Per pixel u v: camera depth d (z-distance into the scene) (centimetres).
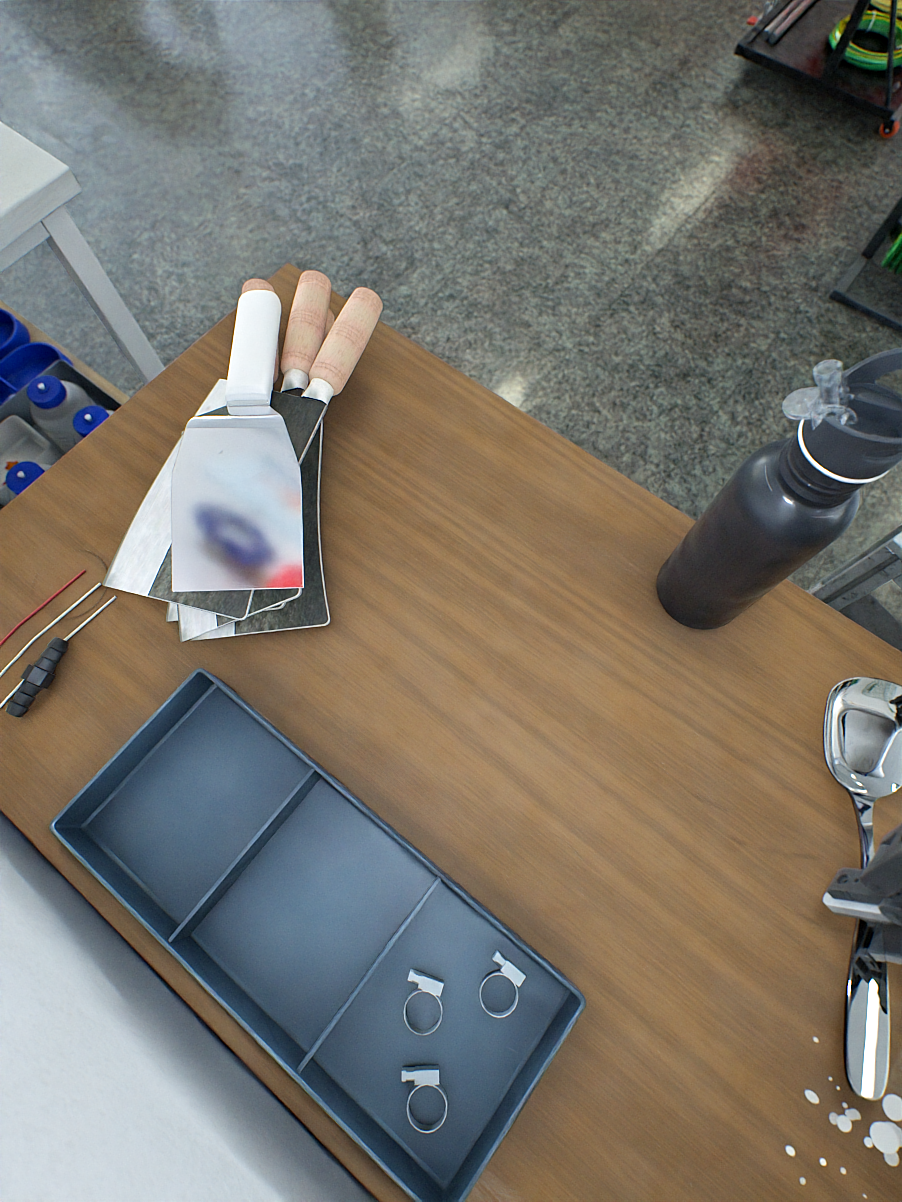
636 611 53.5
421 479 58.0
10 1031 33.4
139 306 176.4
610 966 44.5
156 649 52.6
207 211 188.8
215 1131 38.3
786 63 194.1
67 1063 34.4
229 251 183.2
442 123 201.4
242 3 223.5
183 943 43.3
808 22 202.3
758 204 188.3
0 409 126.0
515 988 43.6
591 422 162.3
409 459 58.8
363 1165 40.7
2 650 52.7
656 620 53.2
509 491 57.6
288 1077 42.4
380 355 62.9
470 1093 41.7
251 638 52.9
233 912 45.5
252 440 48.6
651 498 57.2
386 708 50.8
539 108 203.5
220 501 48.4
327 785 48.5
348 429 60.0
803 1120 41.4
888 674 51.5
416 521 56.6
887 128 194.9
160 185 192.7
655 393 165.2
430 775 49.0
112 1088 35.2
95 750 49.8
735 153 195.8
